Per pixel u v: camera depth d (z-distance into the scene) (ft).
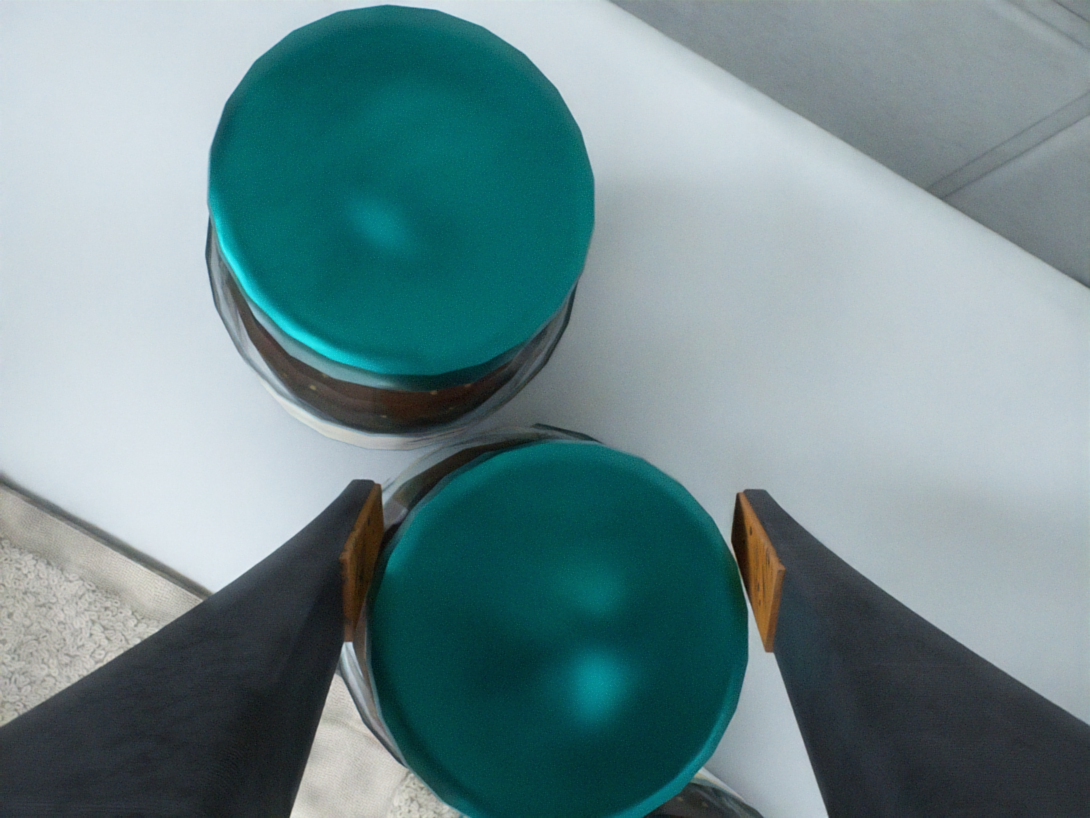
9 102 0.675
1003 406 0.720
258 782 0.268
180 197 0.681
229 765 0.251
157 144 0.682
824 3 1.118
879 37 1.122
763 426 0.704
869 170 0.729
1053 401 0.723
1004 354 0.722
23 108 0.676
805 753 0.692
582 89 0.709
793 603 0.358
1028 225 1.325
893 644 0.314
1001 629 0.709
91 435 0.666
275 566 0.359
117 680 0.283
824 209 0.718
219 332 0.677
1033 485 0.718
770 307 0.710
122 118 0.681
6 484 0.660
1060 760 0.257
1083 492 0.721
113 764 0.246
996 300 0.725
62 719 0.264
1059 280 0.737
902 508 0.709
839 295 0.715
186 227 0.680
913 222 0.723
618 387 0.698
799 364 0.709
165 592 0.651
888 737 0.269
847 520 0.705
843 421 0.709
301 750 0.318
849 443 0.709
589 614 0.392
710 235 0.710
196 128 0.685
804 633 0.343
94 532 0.662
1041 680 0.710
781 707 0.693
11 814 0.228
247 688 0.281
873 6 1.077
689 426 0.700
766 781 0.689
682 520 0.406
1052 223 1.288
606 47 0.712
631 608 0.398
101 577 0.648
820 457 0.706
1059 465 0.721
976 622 0.708
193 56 0.687
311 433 0.678
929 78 1.144
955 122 1.198
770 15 1.196
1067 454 0.722
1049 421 0.722
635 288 0.703
